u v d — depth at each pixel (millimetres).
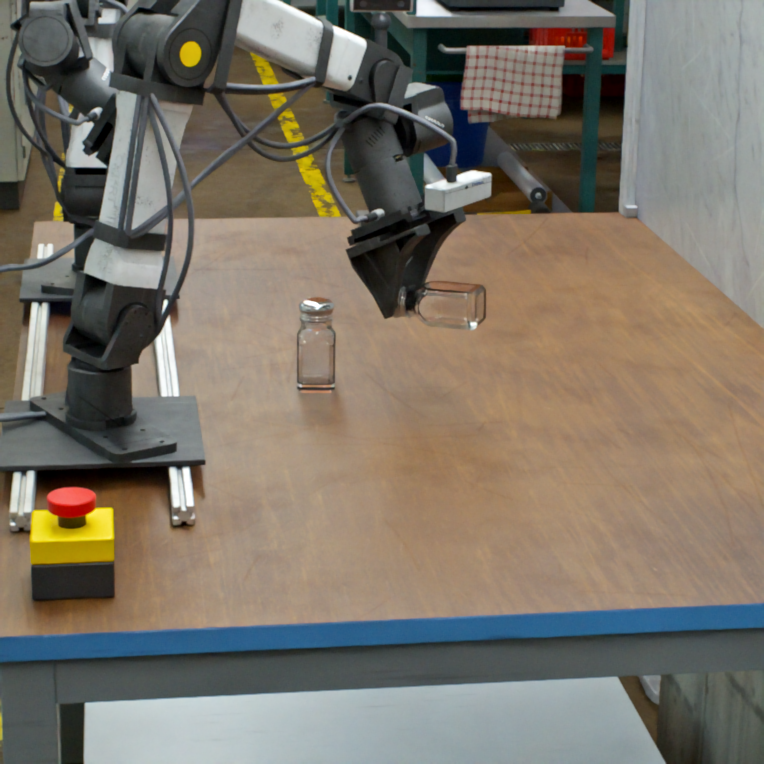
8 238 6516
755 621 1654
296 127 8489
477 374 2238
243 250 2769
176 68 1858
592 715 2861
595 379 2228
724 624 1651
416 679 1638
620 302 2540
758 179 2441
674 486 1907
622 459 1978
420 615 1614
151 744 2757
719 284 2608
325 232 2879
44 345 2250
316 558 1724
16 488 1817
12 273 6089
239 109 8888
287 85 1950
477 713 2861
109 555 1626
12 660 1571
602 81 9648
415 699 2900
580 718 2852
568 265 2718
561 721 2842
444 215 2069
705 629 1650
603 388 2197
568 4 5834
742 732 2771
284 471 1929
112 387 1919
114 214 1897
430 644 1629
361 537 1772
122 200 1871
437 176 6066
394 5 2837
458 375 2234
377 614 1615
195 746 2753
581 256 2768
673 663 1667
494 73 5536
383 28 2847
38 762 1613
